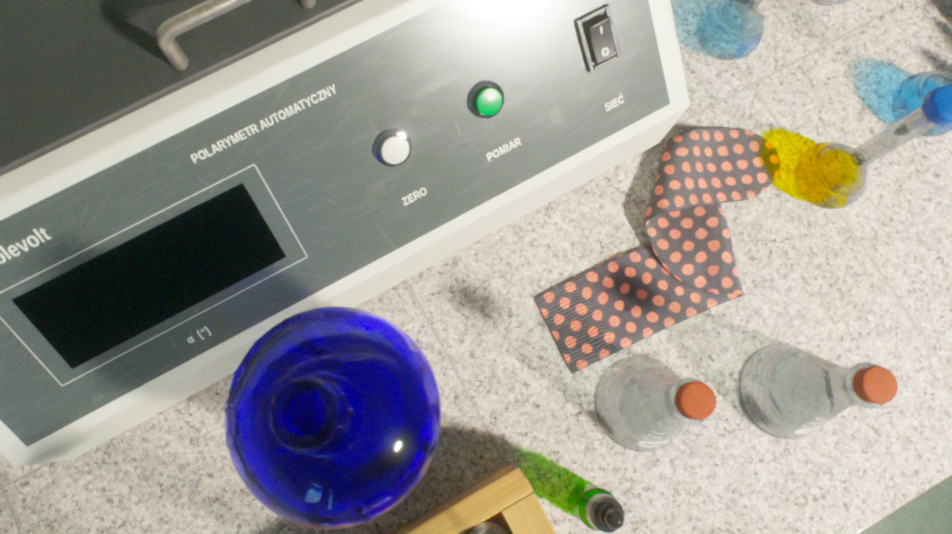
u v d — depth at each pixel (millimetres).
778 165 528
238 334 417
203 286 396
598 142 446
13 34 355
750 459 484
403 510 473
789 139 534
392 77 384
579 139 440
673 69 442
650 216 504
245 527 469
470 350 497
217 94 358
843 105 541
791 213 522
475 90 401
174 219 375
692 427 488
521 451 483
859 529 475
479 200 433
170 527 469
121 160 356
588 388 492
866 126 537
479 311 503
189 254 386
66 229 360
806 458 484
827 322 505
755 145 530
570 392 491
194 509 471
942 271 514
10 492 472
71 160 349
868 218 522
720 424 488
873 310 507
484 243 513
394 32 375
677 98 452
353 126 388
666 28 429
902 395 494
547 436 485
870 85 544
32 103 347
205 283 396
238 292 405
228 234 389
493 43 395
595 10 406
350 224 411
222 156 371
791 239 517
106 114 346
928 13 558
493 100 403
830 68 547
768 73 545
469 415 487
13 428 393
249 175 380
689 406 378
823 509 477
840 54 550
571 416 488
